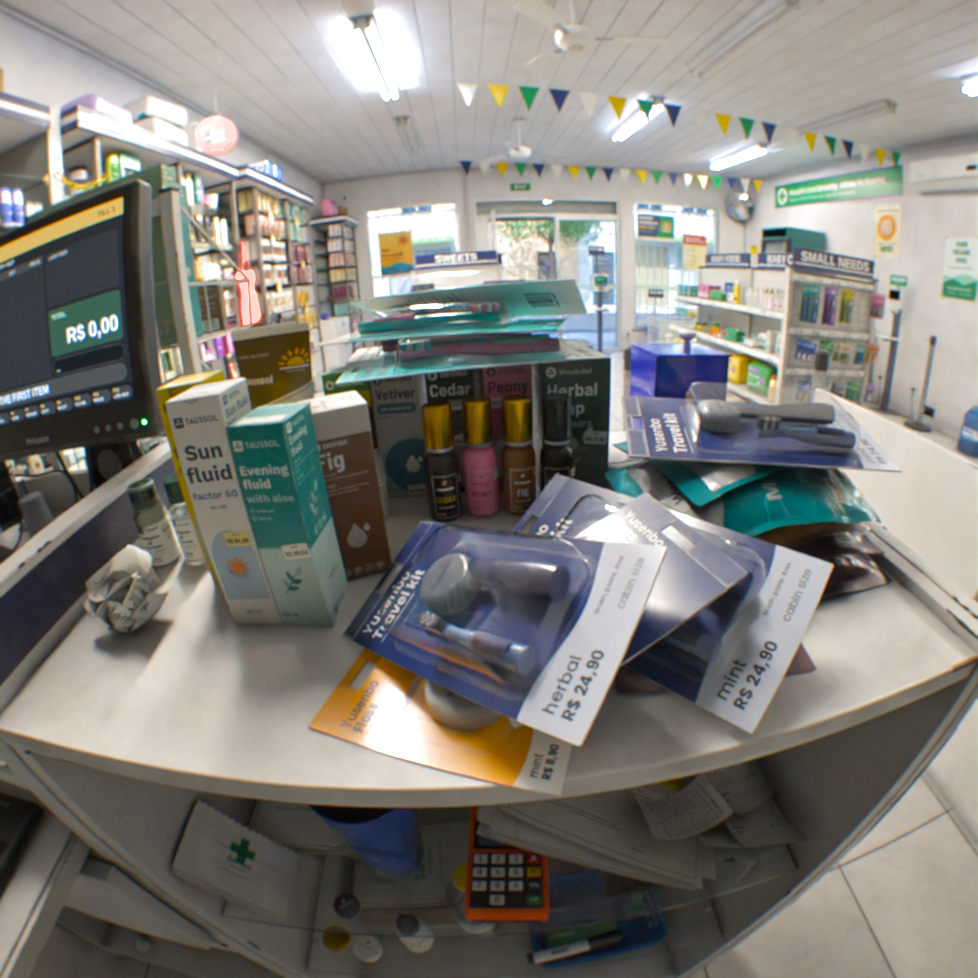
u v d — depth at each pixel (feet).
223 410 0.743
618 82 9.814
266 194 10.773
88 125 4.009
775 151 14.071
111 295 1.095
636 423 1.811
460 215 20.714
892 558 0.915
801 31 5.681
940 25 3.917
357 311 22.302
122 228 1.045
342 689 0.757
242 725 0.674
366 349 1.685
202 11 4.763
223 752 0.618
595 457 1.398
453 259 11.925
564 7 6.252
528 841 1.107
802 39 5.960
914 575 0.842
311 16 5.829
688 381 1.597
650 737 0.639
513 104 11.741
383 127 12.977
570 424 1.230
